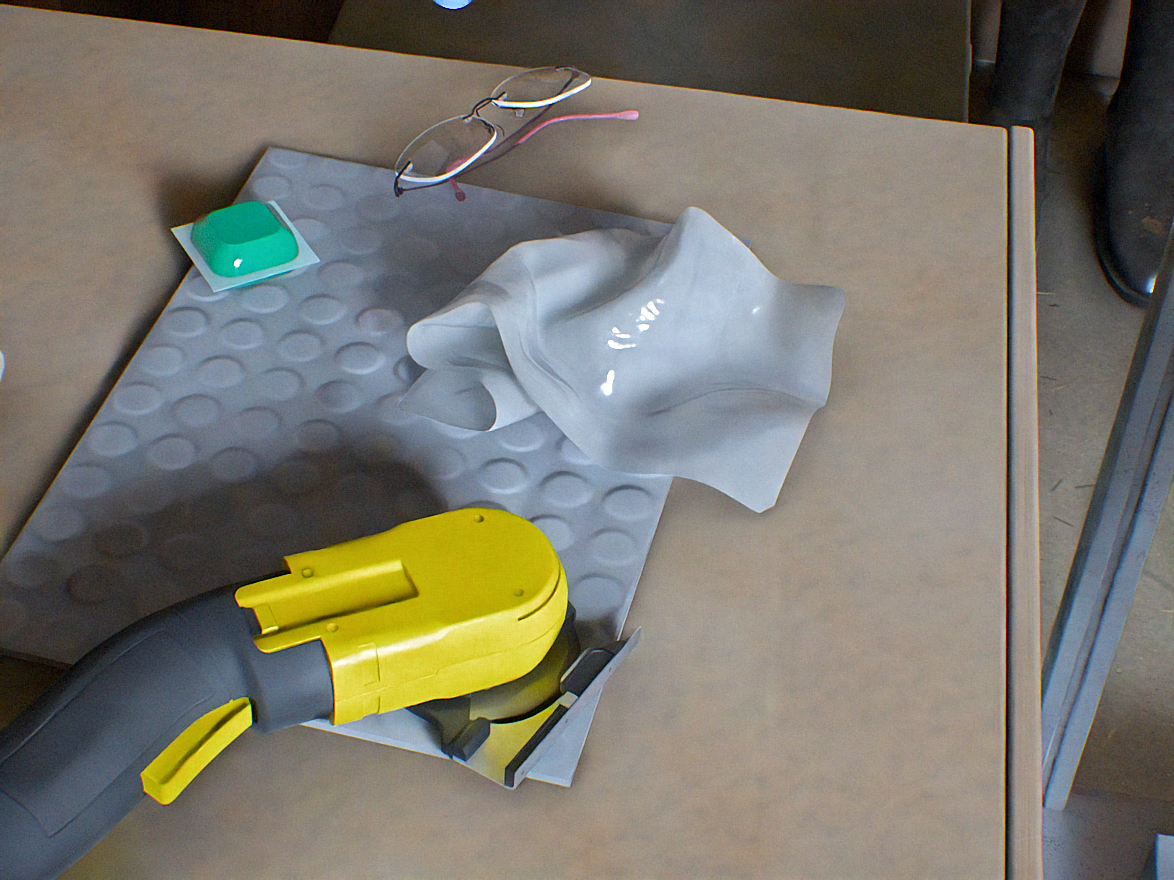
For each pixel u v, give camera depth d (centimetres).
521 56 169.7
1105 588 151.7
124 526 78.7
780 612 78.0
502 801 71.1
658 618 77.4
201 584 76.8
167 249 91.4
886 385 87.5
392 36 170.8
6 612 75.3
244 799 70.5
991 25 269.8
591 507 80.7
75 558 77.4
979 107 265.7
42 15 104.2
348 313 88.2
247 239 88.0
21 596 75.9
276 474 81.1
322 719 72.6
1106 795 169.9
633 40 172.3
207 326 87.2
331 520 79.5
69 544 77.8
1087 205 251.9
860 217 95.8
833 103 167.2
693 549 80.1
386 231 92.4
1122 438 141.6
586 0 176.3
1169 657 200.1
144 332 87.4
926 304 91.5
